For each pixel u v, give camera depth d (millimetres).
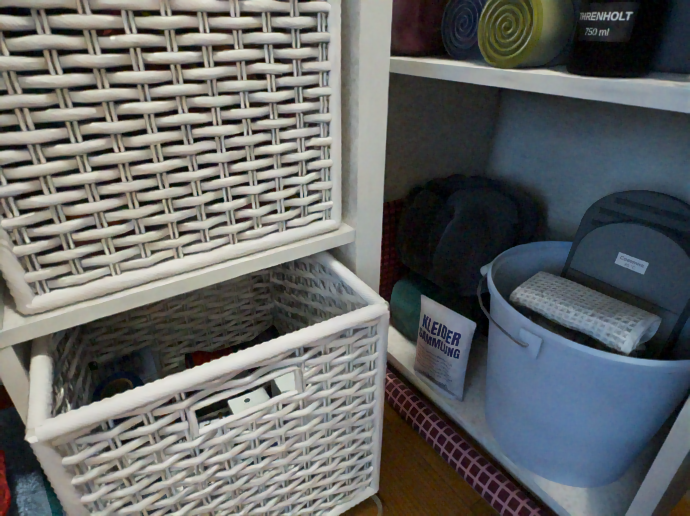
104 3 301
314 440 470
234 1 350
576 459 548
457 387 697
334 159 457
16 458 476
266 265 454
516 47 451
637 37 373
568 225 857
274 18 370
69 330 552
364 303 471
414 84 776
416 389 804
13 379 358
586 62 399
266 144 431
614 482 589
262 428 420
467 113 883
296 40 388
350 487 545
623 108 720
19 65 288
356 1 396
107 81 321
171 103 352
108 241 367
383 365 473
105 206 352
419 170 871
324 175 464
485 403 677
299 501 506
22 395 367
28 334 350
